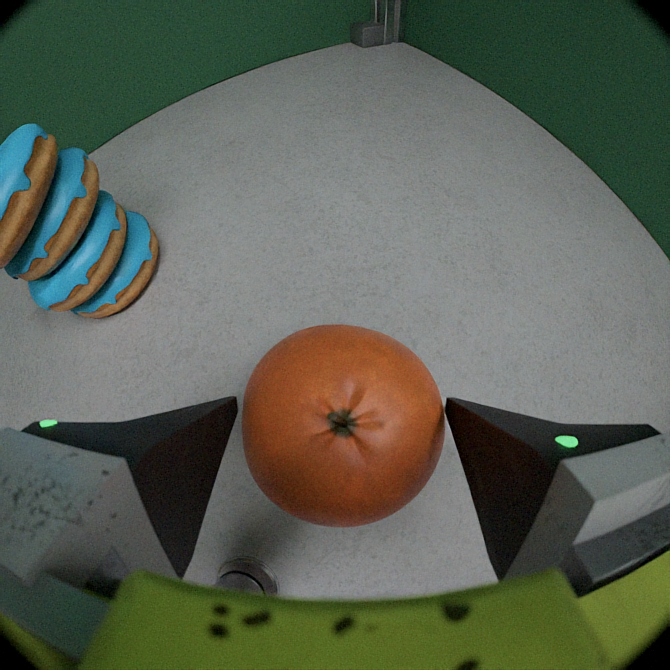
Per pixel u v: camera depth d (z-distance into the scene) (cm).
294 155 27.2
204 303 22.1
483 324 20.5
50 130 25.2
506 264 22.1
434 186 25.0
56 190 13.0
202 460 7.5
